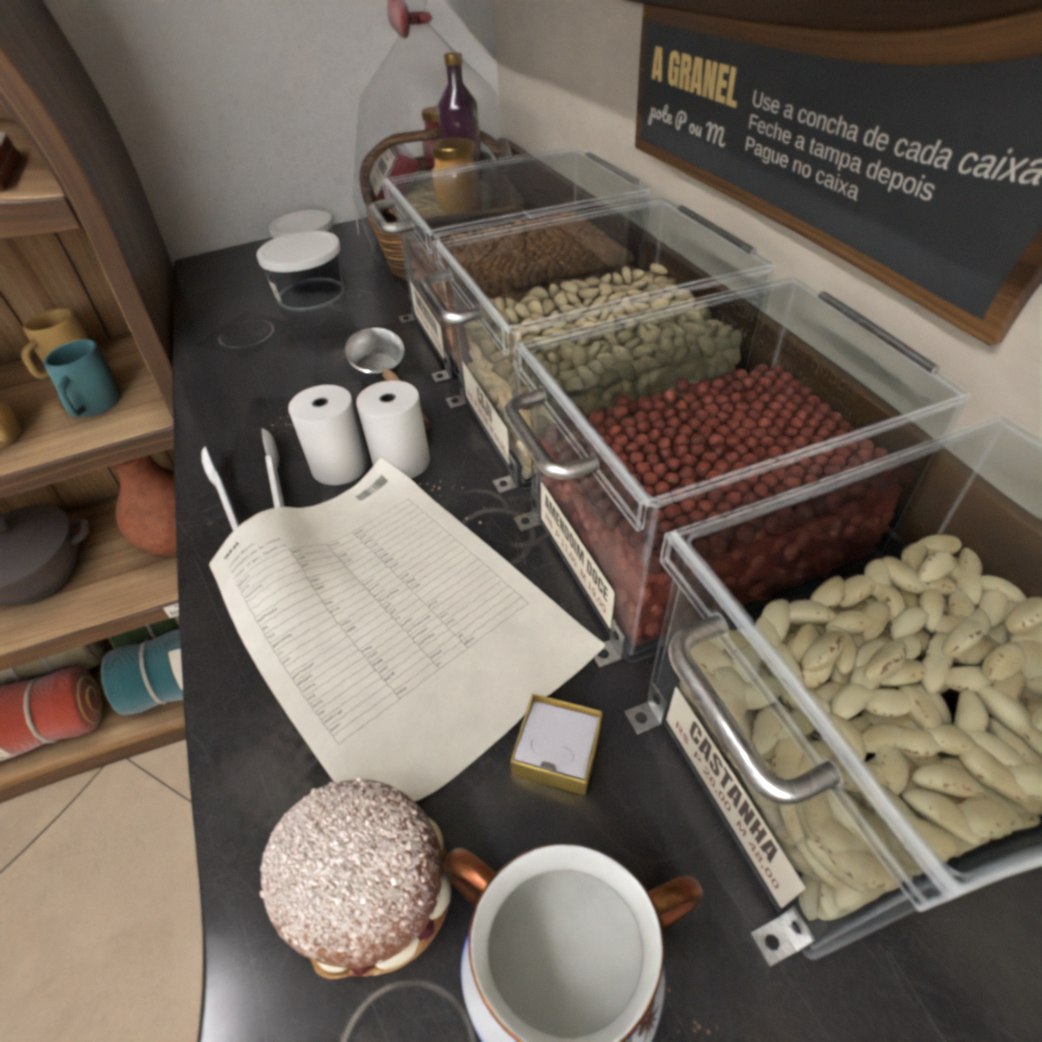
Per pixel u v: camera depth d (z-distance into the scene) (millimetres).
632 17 682
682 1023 320
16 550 1048
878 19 428
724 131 594
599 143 840
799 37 484
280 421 712
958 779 318
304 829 321
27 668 1311
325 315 881
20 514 1119
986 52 386
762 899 359
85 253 988
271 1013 331
